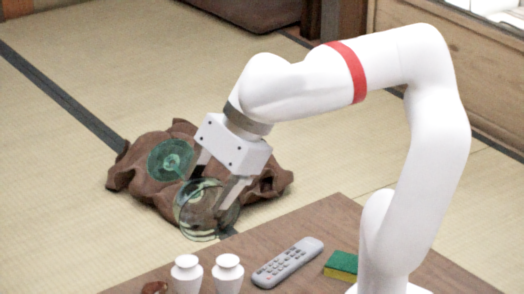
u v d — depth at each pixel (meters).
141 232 2.618
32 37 3.735
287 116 1.426
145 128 3.115
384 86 1.468
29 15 3.924
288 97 1.412
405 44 1.438
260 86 1.414
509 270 2.477
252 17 3.774
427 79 1.458
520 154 2.979
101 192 2.789
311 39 3.706
